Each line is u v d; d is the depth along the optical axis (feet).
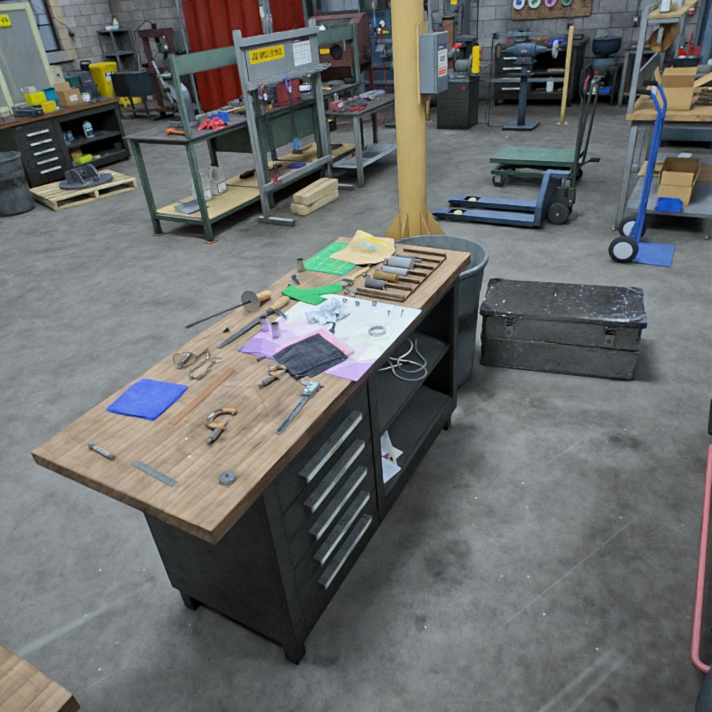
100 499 8.521
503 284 10.850
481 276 9.204
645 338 11.014
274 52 16.973
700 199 15.330
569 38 25.113
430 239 10.206
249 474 4.503
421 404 8.755
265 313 6.697
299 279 7.522
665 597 6.498
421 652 6.186
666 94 13.832
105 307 14.077
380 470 6.866
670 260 13.748
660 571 6.781
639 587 6.628
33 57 39.677
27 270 16.579
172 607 6.891
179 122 17.203
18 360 12.213
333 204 19.493
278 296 7.143
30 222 20.502
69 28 41.740
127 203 21.559
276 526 5.036
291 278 7.568
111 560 7.555
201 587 6.290
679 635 6.120
